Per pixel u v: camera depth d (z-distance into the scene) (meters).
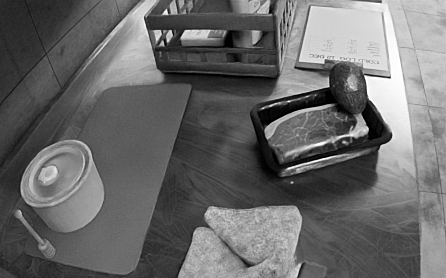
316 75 0.763
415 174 0.541
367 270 0.449
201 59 0.785
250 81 0.781
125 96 0.810
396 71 0.734
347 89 0.590
